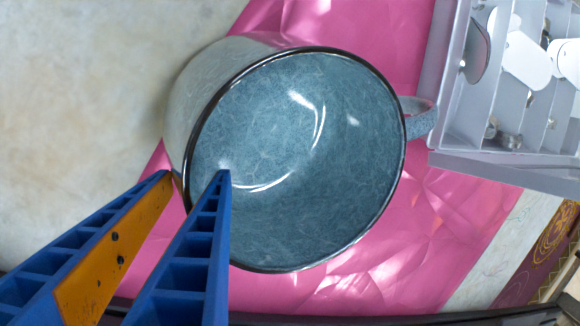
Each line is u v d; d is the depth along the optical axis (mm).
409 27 214
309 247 172
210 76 133
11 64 140
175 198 198
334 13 193
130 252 115
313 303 269
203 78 137
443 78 209
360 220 172
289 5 183
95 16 149
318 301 270
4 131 148
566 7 232
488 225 325
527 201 345
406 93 231
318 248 170
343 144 198
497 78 218
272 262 160
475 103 236
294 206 199
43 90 151
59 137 162
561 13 237
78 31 149
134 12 156
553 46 240
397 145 161
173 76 175
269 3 178
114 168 179
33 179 163
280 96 193
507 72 252
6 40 134
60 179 169
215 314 68
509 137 247
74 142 166
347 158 194
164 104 178
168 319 75
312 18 190
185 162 124
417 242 289
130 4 154
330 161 205
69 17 144
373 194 173
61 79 153
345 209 181
